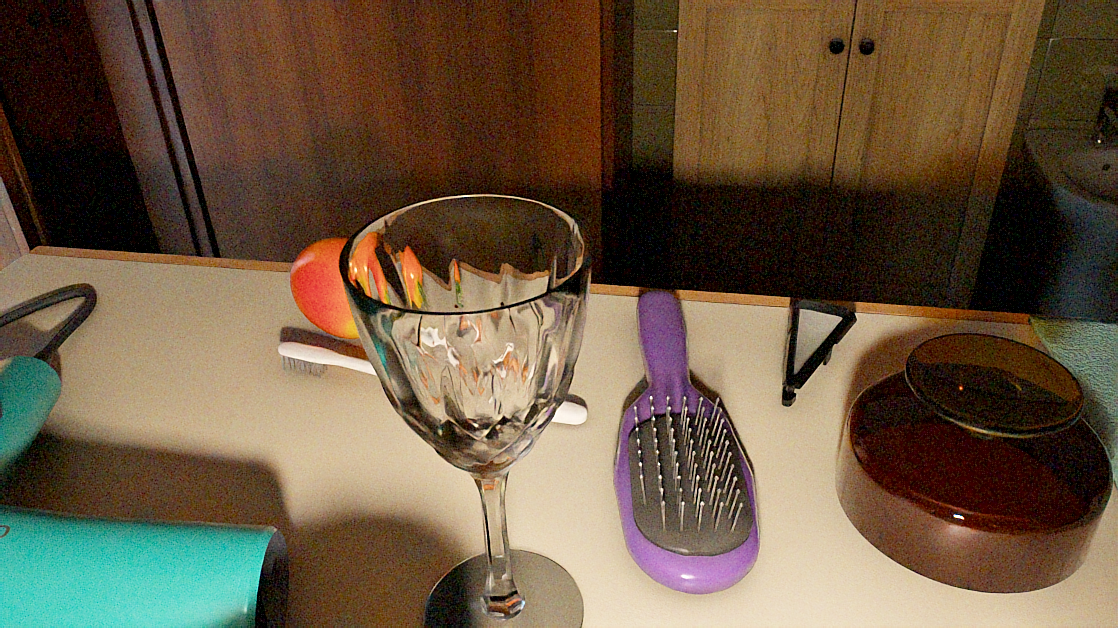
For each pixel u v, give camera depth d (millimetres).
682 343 513
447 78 1543
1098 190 2084
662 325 526
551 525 417
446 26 1494
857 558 395
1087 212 1840
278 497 439
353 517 426
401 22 1508
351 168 1683
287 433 480
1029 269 2227
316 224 1770
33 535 327
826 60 1786
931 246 1964
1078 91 2149
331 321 529
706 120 1907
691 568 373
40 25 2177
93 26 1645
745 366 519
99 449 474
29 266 651
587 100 1509
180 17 1594
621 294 593
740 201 1992
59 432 487
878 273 2022
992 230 2376
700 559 376
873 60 1769
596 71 1478
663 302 548
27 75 2260
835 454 453
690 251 2073
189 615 318
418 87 1565
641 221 2556
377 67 1561
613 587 385
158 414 498
